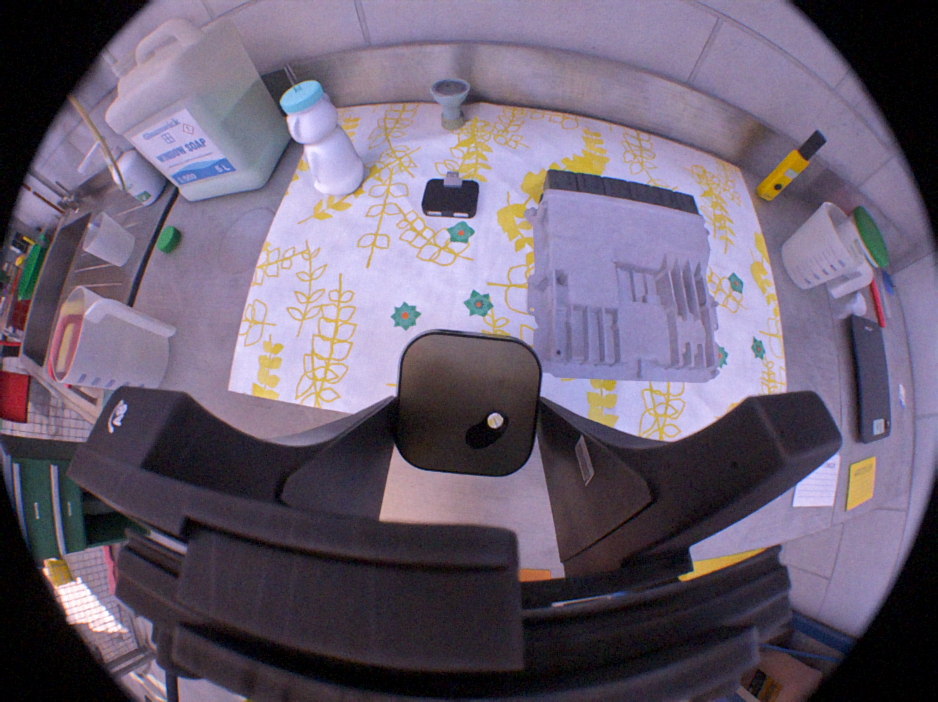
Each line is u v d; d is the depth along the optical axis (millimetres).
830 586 364
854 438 264
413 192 350
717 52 209
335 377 307
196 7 150
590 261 286
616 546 64
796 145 263
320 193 356
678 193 297
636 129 373
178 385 311
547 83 336
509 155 359
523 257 328
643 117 350
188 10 148
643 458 57
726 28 168
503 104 384
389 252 333
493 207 342
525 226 336
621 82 304
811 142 208
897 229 241
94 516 843
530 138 366
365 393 303
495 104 385
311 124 235
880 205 241
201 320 328
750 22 139
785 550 606
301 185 362
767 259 325
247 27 223
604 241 287
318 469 67
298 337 317
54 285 487
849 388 281
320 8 227
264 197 363
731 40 181
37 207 375
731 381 294
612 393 296
